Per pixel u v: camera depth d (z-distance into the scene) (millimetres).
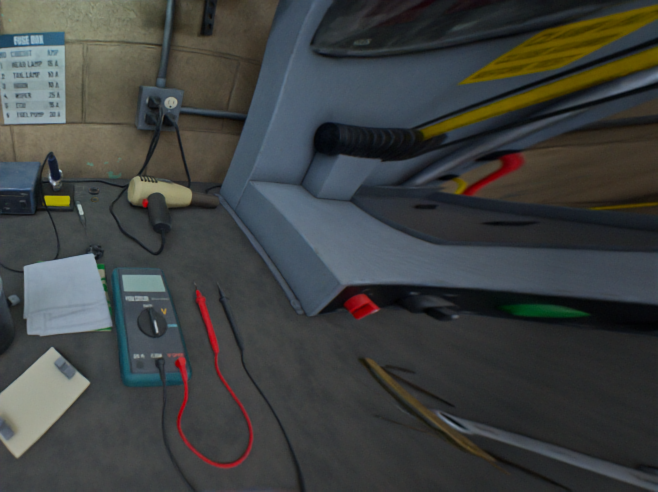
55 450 221
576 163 586
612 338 293
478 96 343
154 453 212
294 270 360
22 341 327
